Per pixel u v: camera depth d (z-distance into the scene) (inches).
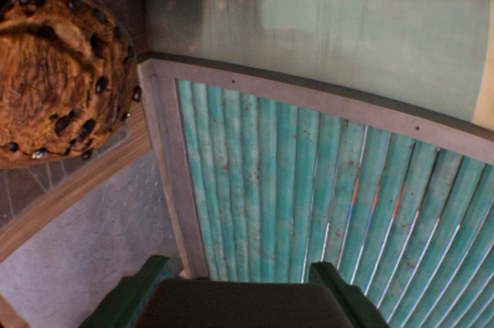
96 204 51.63
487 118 31.20
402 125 34.87
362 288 53.02
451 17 28.19
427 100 34.58
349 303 4.63
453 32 28.94
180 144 58.66
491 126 31.30
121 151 15.17
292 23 38.71
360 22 34.26
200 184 62.11
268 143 47.91
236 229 63.09
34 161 8.87
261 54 43.39
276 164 49.96
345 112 37.99
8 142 7.56
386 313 52.98
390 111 34.86
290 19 38.56
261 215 57.27
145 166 57.68
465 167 33.62
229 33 44.22
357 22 34.44
